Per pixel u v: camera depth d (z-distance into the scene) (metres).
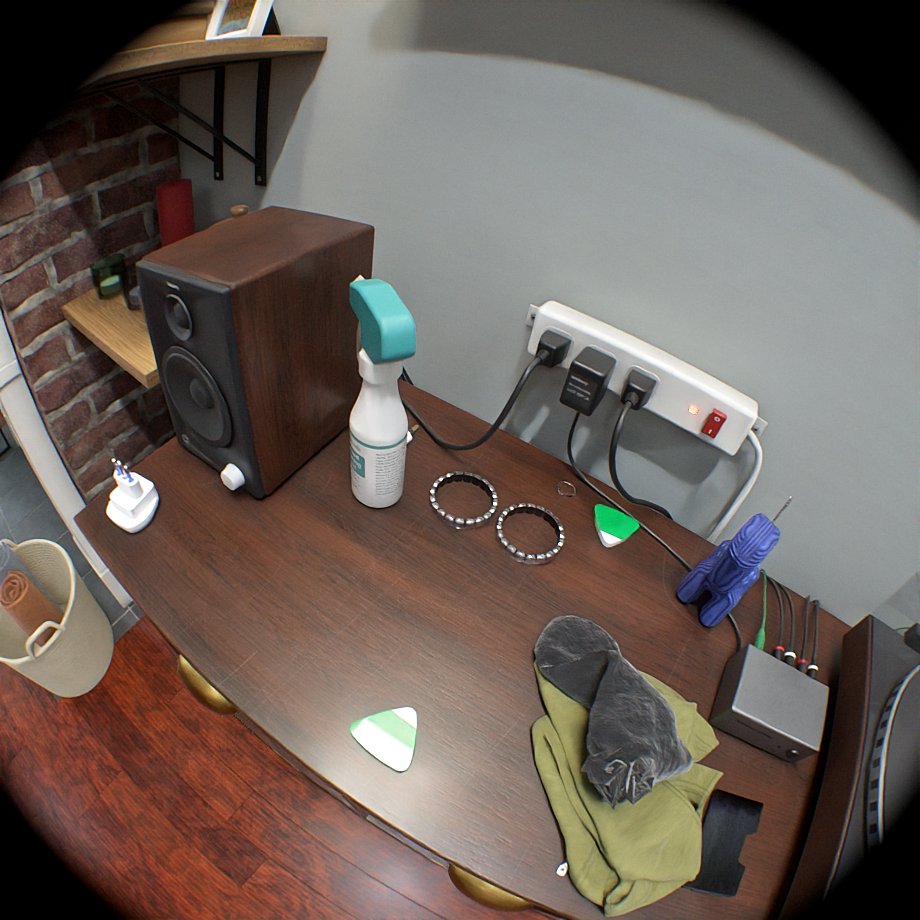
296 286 0.341
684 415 0.430
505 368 0.556
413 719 0.321
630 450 0.528
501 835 0.272
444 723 0.328
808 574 0.472
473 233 0.470
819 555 0.450
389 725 0.314
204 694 0.399
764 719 0.306
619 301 0.434
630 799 0.242
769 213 0.301
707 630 0.407
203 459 0.452
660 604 0.423
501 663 0.367
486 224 0.456
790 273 0.321
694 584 0.404
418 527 0.448
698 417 0.423
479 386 0.593
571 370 0.423
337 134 0.463
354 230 0.372
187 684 0.406
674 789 0.272
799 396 0.378
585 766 0.263
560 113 0.342
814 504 0.425
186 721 0.922
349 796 0.279
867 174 0.223
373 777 0.292
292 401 0.409
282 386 0.387
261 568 0.393
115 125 0.456
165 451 0.464
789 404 0.389
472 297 0.521
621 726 0.285
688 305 0.397
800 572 0.477
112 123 0.449
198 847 0.720
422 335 0.592
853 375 0.332
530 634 0.388
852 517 0.402
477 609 0.398
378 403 0.377
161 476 0.440
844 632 0.416
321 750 0.299
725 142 0.284
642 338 0.443
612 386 0.457
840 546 0.427
